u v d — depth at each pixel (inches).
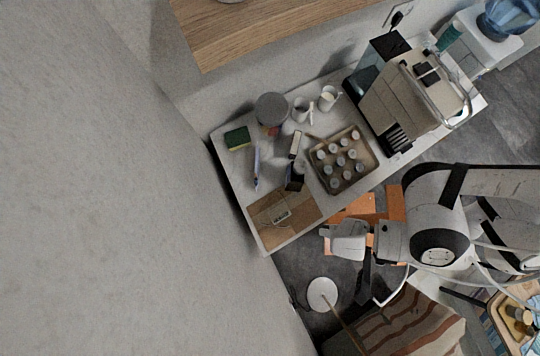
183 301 6.42
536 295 36.83
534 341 34.25
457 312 50.93
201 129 26.32
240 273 15.59
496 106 67.16
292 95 28.72
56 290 2.82
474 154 62.52
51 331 2.48
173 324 5.33
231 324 9.15
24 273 2.47
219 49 8.52
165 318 5.14
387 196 29.66
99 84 6.84
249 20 8.31
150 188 7.83
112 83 7.94
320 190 25.56
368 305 52.65
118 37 10.76
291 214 24.77
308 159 26.49
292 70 25.08
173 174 11.23
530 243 12.91
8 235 2.46
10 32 3.63
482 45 26.80
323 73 29.71
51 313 2.60
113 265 4.28
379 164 25.34
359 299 14.40
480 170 10.23
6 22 3.59
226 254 14.45
